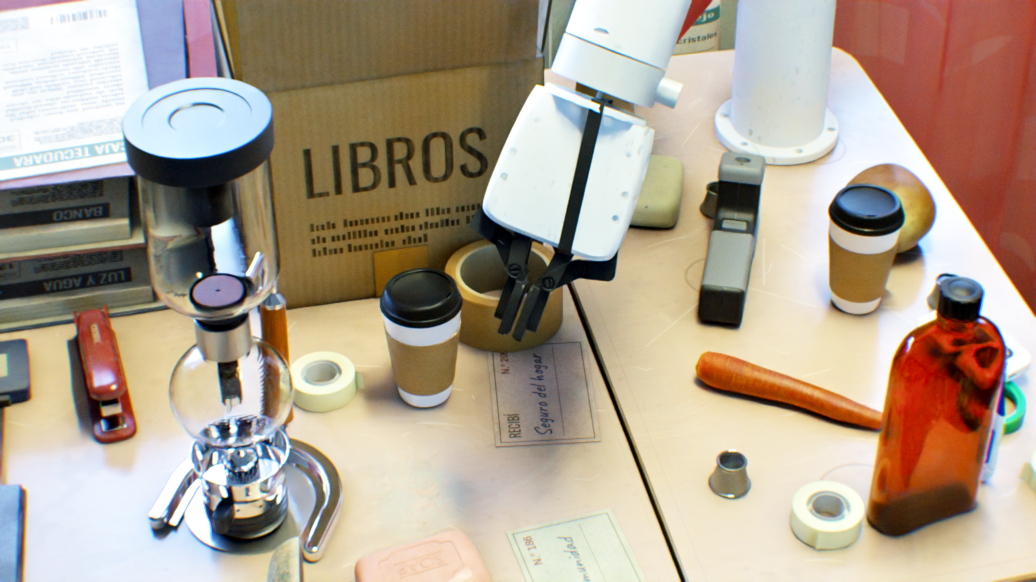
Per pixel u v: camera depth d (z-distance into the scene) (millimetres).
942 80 2113
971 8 2048
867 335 1578
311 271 1591
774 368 1543
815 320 1595
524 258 1280
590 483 1432
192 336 1581
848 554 1367
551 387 1523
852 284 1574
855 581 1345
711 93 1897
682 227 1706
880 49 2152
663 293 1626
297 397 1502
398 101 1510
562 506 1412
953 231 1701
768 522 1396
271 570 1291
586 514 1403
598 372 1540
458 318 1462
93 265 1631
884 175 1654
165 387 1527
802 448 1463
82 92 1616
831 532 1361
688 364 1547
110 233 1556
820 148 1794
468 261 1594
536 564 1361
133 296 1607
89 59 1662
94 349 1496
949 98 2121
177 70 1647
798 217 1719
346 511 1409
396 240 1591
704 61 1950
